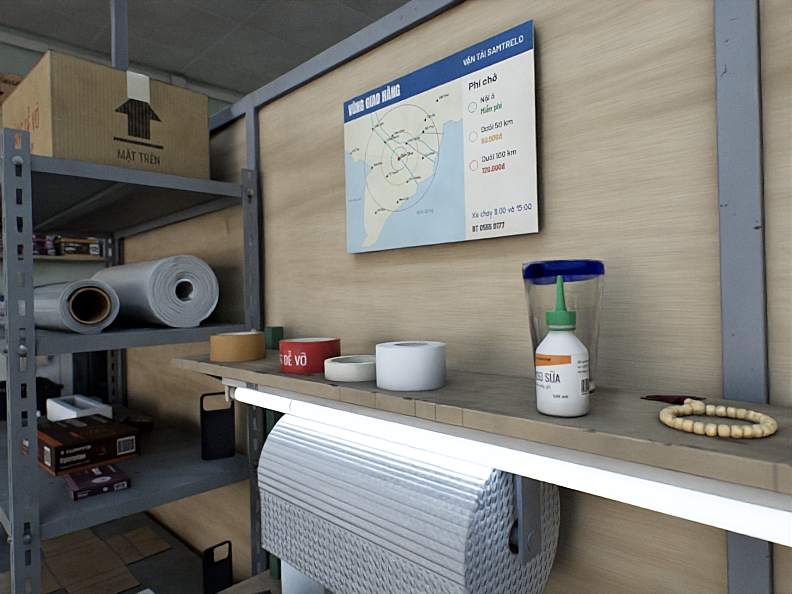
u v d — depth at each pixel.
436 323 0.884
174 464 1.262
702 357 0.598
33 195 1.292
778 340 0.547
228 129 1.397
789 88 0.536
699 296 0.599
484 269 0.812
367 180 0.969
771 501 0.354
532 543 0.564
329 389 0.675
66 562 1.500
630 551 0.660
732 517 0.378
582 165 0.696
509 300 0.780
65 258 3.159
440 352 0.635
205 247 1.509
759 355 0.546
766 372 0.547
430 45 0.883
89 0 2.914
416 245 0.884
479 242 0.818
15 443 0.910
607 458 0.434
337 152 1.067
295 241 1.181
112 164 1.115
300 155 1.161
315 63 1.092
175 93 1.221
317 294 1.124
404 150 0.900
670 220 0.619
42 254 3.120
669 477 0.400
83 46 3.438
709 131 0.589
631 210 0.651
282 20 3.174
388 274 0.966
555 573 0.734
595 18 0.680
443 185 0.839
